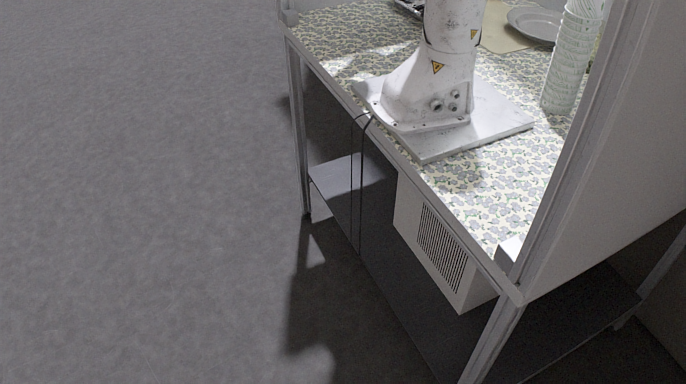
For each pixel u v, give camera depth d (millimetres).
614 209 565
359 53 1141
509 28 1244
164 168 2138
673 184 634
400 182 1388
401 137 870
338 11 1329
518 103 980
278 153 2195
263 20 3270
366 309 1595
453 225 766
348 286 1664
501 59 1120
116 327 1546
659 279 1231
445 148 846
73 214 1936
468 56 829
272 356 1475
